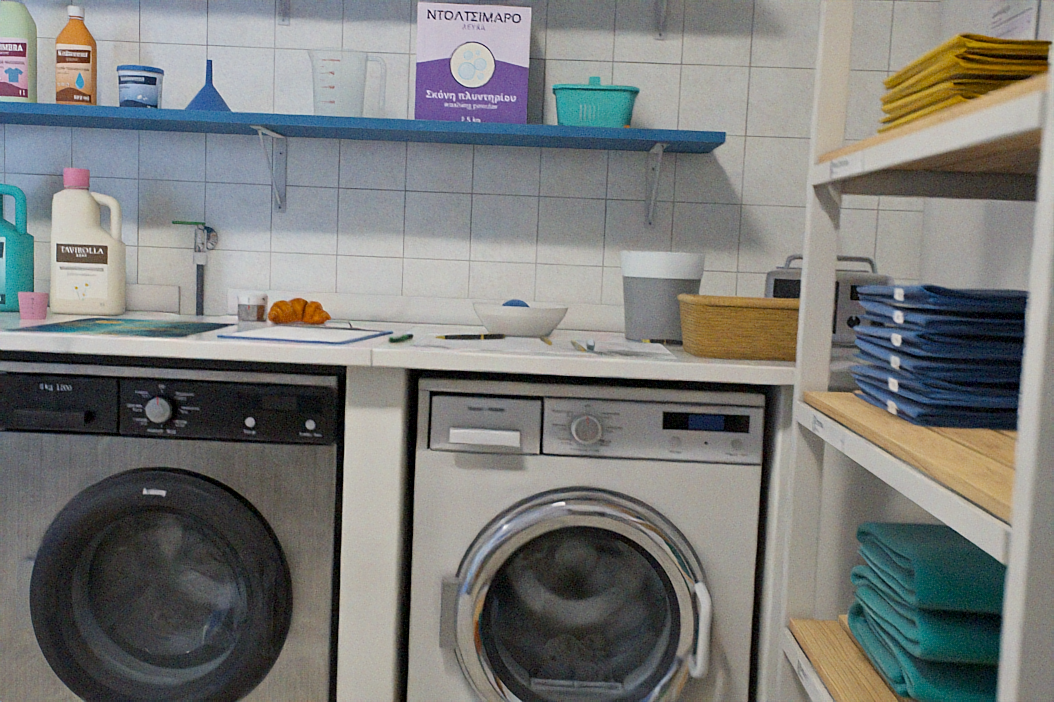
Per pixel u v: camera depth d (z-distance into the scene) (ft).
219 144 8.497
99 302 7.881
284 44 8.420
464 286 8.537
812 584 5.967
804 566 5.960
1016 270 6.684
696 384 6.851
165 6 8.421
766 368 6.228
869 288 5.469
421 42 7.883
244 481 6.651
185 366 6.552
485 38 7.882
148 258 8.587
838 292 7.788
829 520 6.455
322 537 6.666
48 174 8.554
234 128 8.025
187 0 8.413
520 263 8.510
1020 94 3.299
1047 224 3.022
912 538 5.302
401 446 6.496
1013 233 6.753
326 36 8.406
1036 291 3.070
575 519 6.460
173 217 8.555
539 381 6.655
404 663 7.100
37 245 8.603
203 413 6.609
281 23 8.391
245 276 8.578
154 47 8.449
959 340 4.729
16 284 7.865
